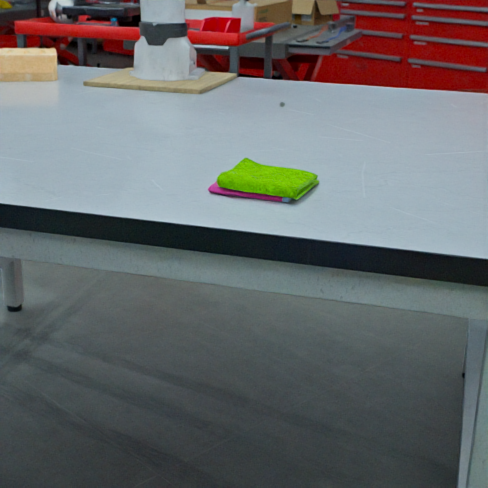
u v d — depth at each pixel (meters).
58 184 1.178
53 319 2.589
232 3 3.940
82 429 1.999
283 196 1.114
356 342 2.494
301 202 1.126
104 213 1.054
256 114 1.741
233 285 1.042
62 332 2.502
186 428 2.016
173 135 1.517
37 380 2.220
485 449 1.019
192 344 2.450
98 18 3.232
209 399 2.150
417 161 1.375
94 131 1.531
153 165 1.299
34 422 2.022
